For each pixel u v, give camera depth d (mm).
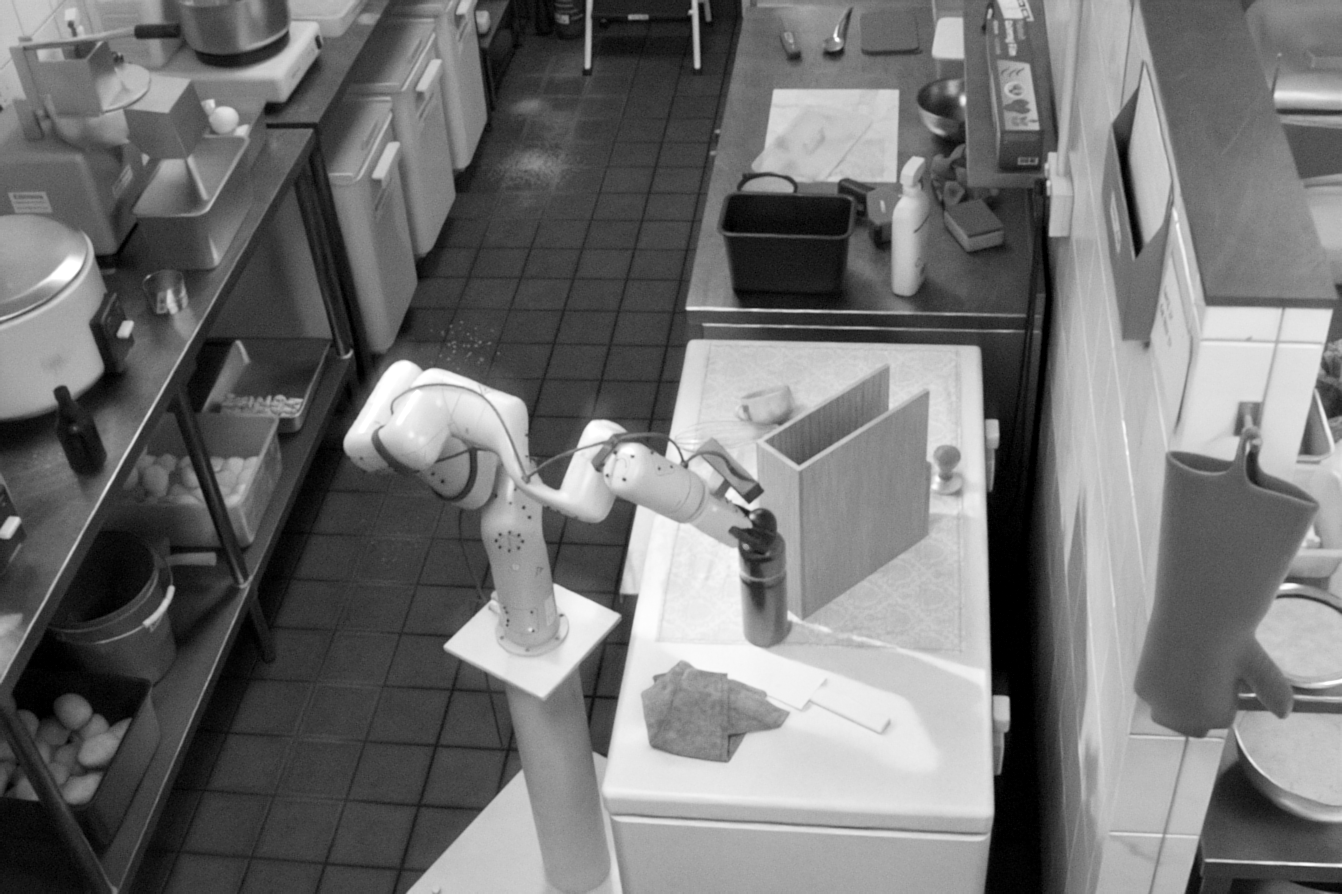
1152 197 1842
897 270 3132
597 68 5809
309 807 3384
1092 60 2546
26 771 2653
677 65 5788
